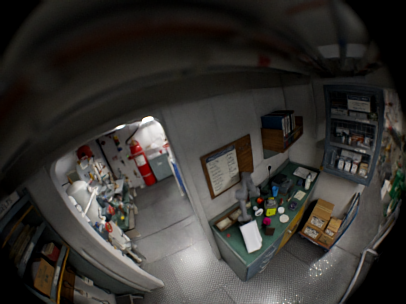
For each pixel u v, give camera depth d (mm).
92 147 2805
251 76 956
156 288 1031
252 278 927
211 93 827
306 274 586
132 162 3973
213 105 852
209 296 851
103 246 682
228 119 929
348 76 391
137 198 3465
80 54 89
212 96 837
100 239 704
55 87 94
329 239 647
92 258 620
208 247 1610
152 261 1508
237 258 726
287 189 1070
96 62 124
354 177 470
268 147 1098
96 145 3150
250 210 1081
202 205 991
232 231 935
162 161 4008
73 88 168
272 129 980
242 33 144
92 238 628
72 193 1026
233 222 1004
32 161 368
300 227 1260
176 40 166
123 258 825
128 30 95
